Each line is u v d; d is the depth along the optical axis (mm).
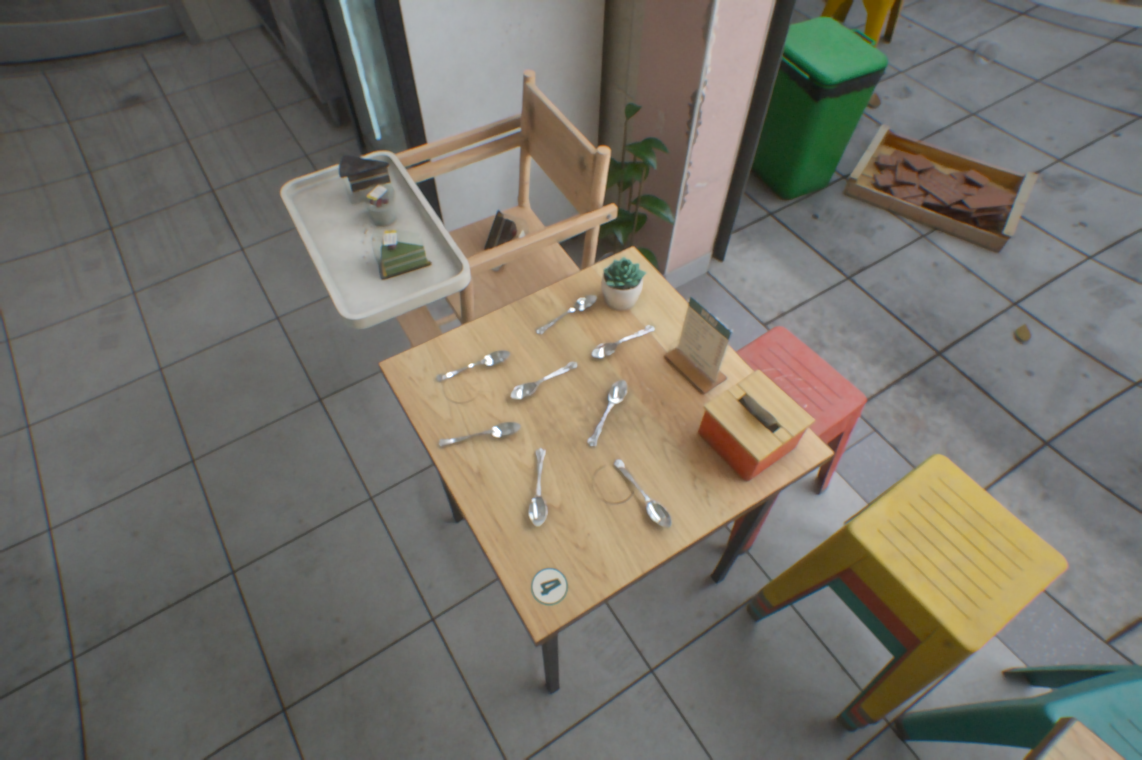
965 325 2214
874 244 2433
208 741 1537
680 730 1542
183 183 2675
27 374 2141
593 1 1752
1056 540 1791
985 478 1897
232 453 1969
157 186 2667
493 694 1590
